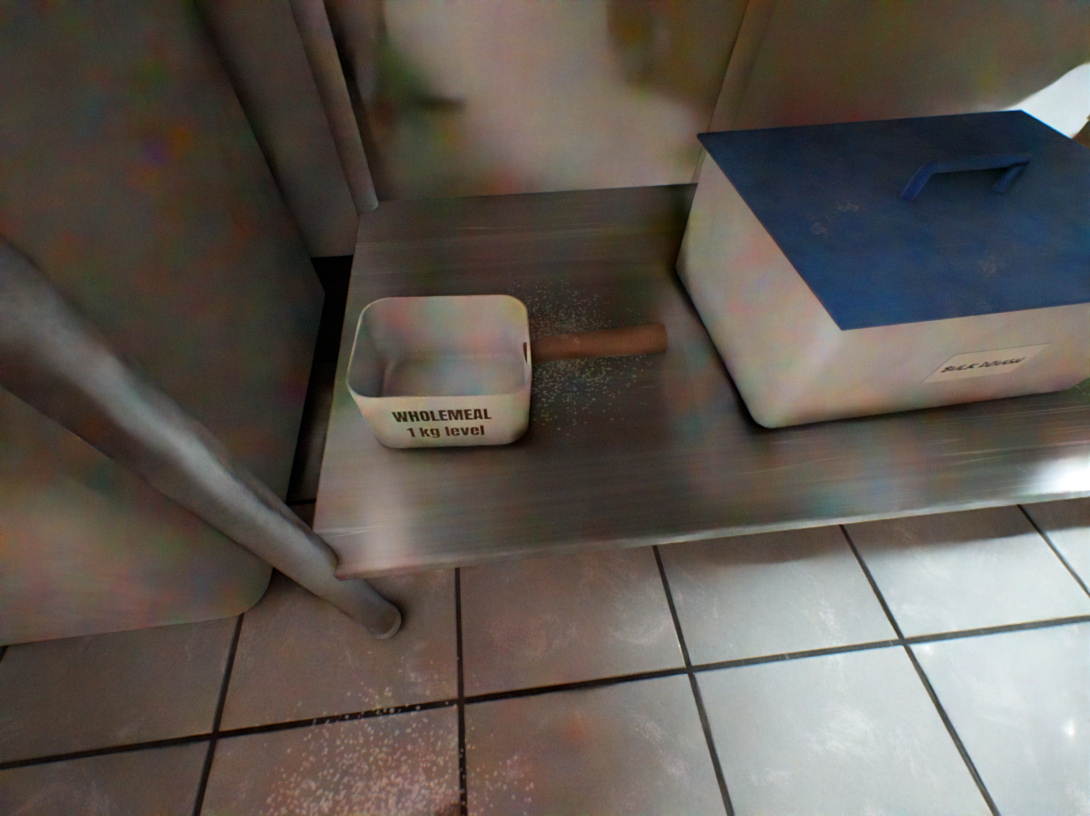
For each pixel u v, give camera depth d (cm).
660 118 76.3
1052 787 54.5
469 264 67.0
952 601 66.2
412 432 46.2
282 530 33.0
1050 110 83.2
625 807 53.1
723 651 62.3
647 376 55.3
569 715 58.0
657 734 57.0
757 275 46.9
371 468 48.0
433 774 54.7
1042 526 72.7
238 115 60.4
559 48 66.8
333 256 90.3
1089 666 61.7
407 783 54.2
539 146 77.6
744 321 50.4
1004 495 46.8
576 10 63.5
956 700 59.3
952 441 50.4
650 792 53.9
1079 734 57.5
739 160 50.0
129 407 20.3
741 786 54.2
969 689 60.0
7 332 15.8
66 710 58.1
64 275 33.1
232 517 28.5
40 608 44.6
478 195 83.4
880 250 41.2
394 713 58.2
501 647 62.3
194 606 49.9
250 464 55.3
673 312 61.6
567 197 77.1
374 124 72.1
